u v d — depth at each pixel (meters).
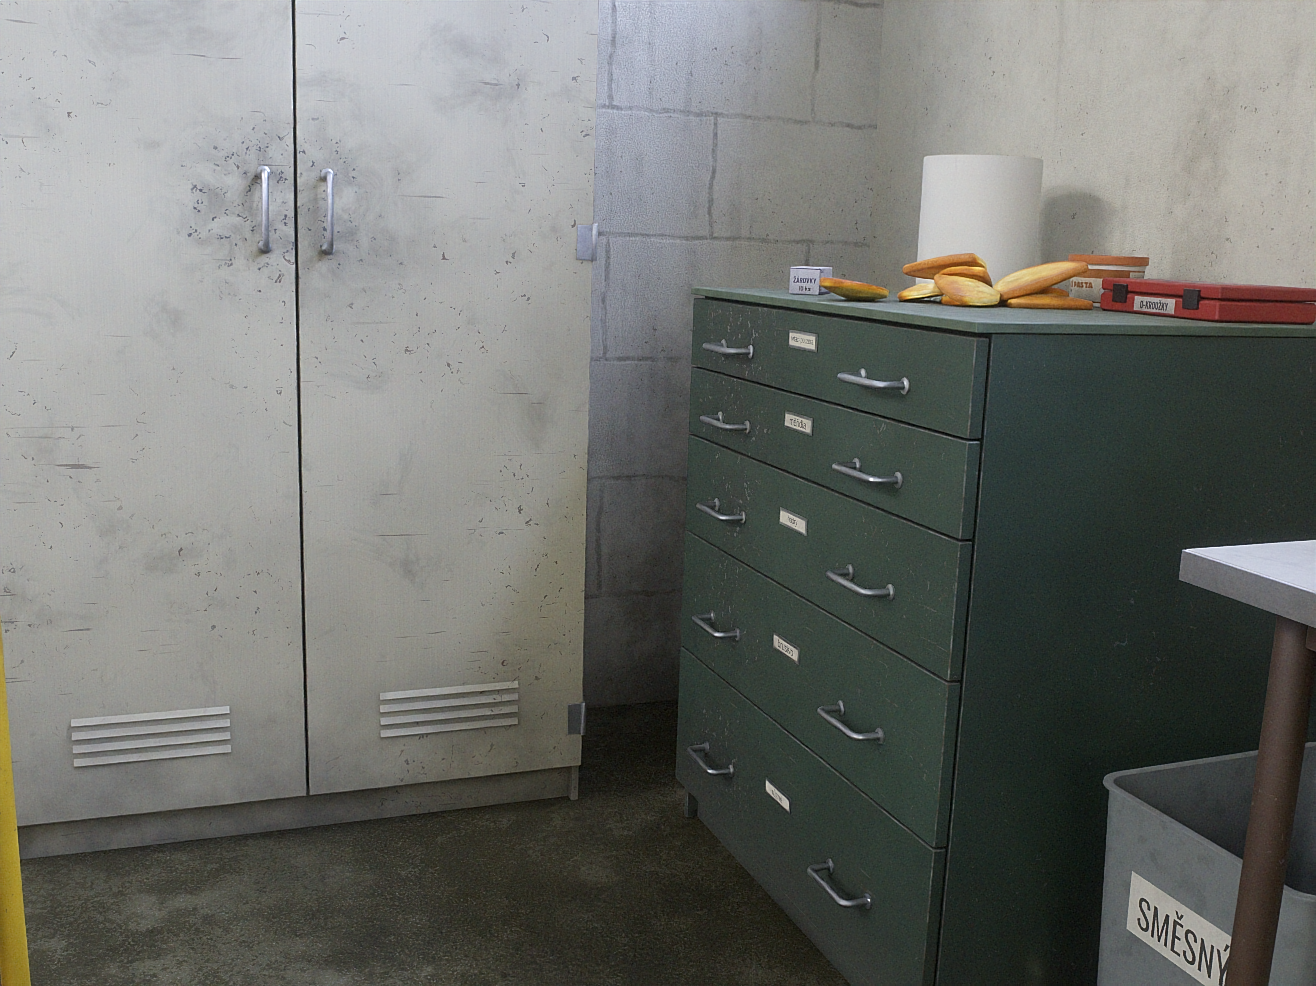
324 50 1.915
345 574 2.081
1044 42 2.223
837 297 1.871
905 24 2.636
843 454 1.651
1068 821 1.547
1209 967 1.295
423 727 2.177
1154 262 1.997
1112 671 1.525
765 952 1.843
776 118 2.677
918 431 1.483
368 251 1.995
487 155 2.031
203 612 2.013
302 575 2.106
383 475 2.071
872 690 1.604
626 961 1.808
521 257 2.082
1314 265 1.712
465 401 2.095
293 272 1.962
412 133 1.984
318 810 2.182
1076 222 2.166
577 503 2.197
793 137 2.698
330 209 1.926
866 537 1.604
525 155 2.052
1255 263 1.808
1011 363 1.390
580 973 1.774
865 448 1.598
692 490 2.134
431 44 1.968
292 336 1.980
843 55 2.702
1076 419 1.435
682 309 2.686
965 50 2.444
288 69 1.903
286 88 1.907
